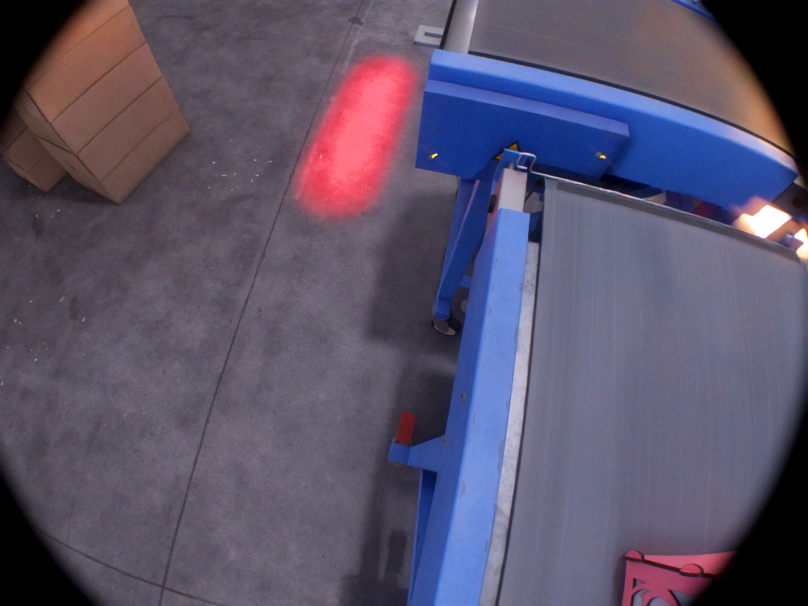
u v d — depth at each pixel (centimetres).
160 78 129.3
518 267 37.9
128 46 111.2
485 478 29.8
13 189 144.0
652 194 56.5
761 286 38.6
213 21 195.5
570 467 30.6
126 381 112.6
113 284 126.2
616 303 37.0
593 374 34.0
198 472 102.9
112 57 108.0
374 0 206.3
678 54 51.0
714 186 50.0
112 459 102.8
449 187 147.8
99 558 90.8
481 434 31.2
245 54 181.3
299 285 128.2
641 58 49.2
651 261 39.3
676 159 48.1
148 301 124.1
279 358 117.6
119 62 111.5
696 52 52.1
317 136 157.1
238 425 108.9
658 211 42.2
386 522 99.7
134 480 100.8
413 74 176.4
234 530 97.2
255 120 160.6
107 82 110.8
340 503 101.3
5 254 130.2
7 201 141.3
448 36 53.3
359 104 166.2
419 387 115.3
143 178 145.0
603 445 31.3
